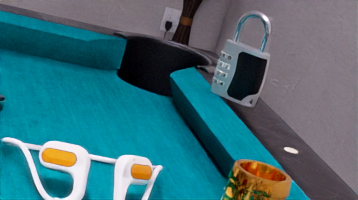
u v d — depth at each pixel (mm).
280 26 3645
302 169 788
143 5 4223
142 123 930
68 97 945
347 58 3024
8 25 1037
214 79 967
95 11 4179
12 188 669
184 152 875
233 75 956
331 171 816
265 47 945
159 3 4238
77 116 889
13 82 940
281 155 812
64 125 850
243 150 792
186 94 941
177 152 869
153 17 4252
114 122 905
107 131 870
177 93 994
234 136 828
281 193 370
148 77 1169
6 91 902
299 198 707
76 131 843
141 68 1161
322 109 3125
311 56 3302
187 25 4075
